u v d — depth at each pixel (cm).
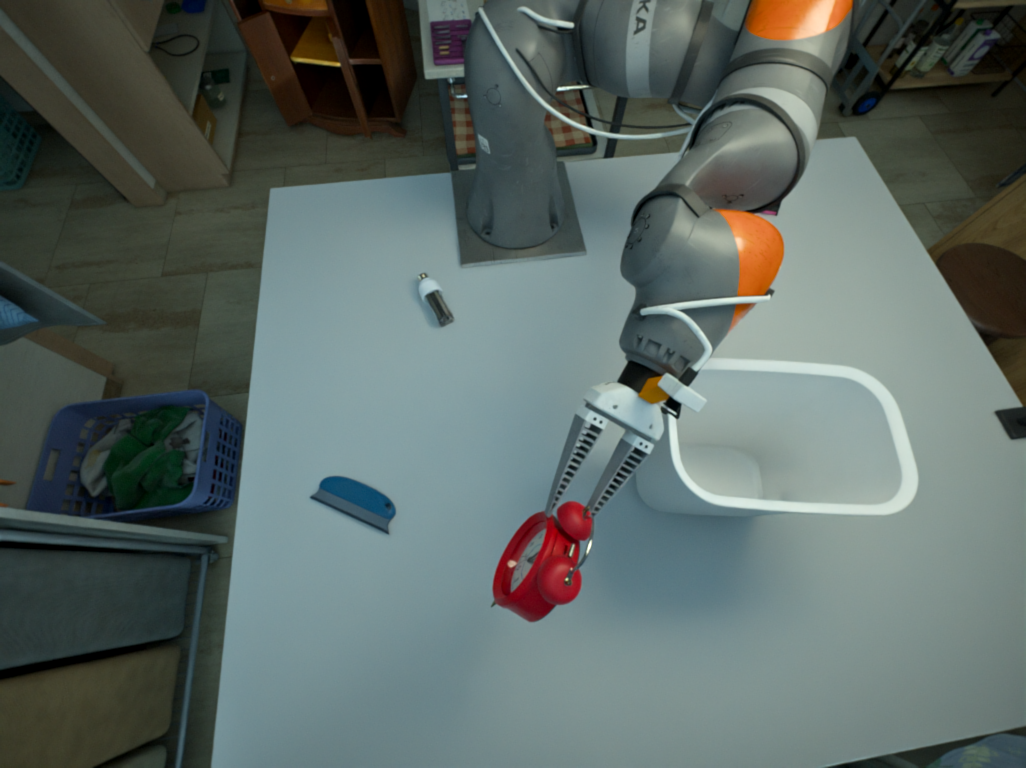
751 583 79.6
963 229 162.7
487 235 105.8
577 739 70.2
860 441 63.5
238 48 243.9
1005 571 81.3
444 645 74.8
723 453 88.4
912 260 109.1
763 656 75.2
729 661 74.8
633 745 70.0
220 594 148.6
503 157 86.1
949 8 209.1
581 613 77.2
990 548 82.8
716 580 79.7
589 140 186.3
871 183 119.1
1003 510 85.7
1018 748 67.0
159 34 207.4
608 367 95.9
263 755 68.6
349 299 101.3
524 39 69.3
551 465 87.3
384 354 96.0
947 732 71.5
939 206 224.1
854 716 72.1
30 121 231.3
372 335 97.8
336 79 236.0
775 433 79.0
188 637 134.3
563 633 75.9
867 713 72.3
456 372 94.7
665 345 48.3
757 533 83.0
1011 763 64.7
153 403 152.5
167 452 140.8
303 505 83.3
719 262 46.2
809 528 83.6
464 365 95.4
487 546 81.1
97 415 154.2
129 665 114.0
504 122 77.3
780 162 51.2
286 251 106.2
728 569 80.5
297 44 207.9
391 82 209.3
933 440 90.9
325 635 75.1
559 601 44.8
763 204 57.4
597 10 67.1
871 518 84.5
